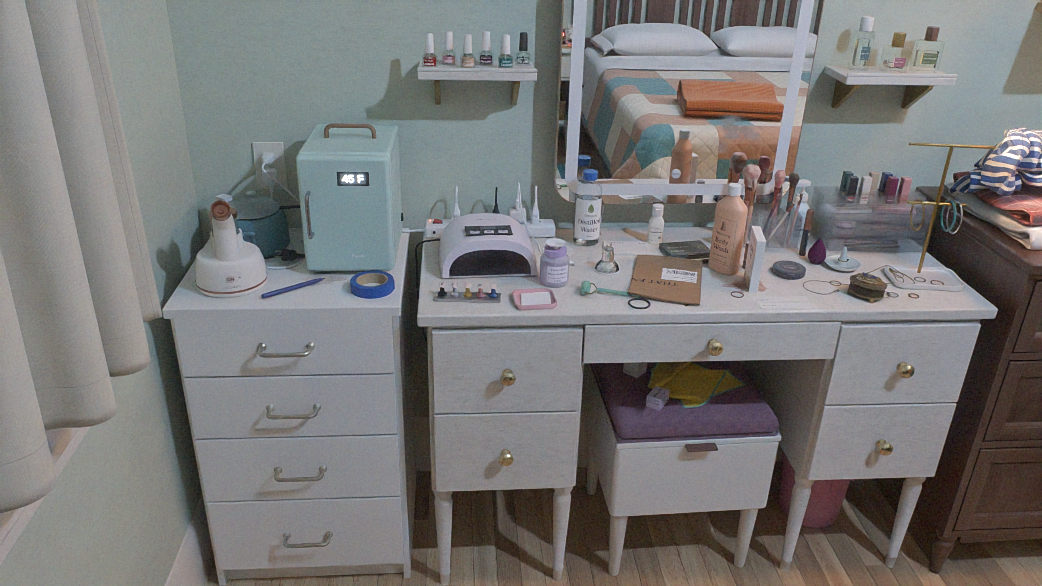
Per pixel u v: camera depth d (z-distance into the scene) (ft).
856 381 5.867
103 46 3.684
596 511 7.382
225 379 5.601
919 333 5.729
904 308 5.652
